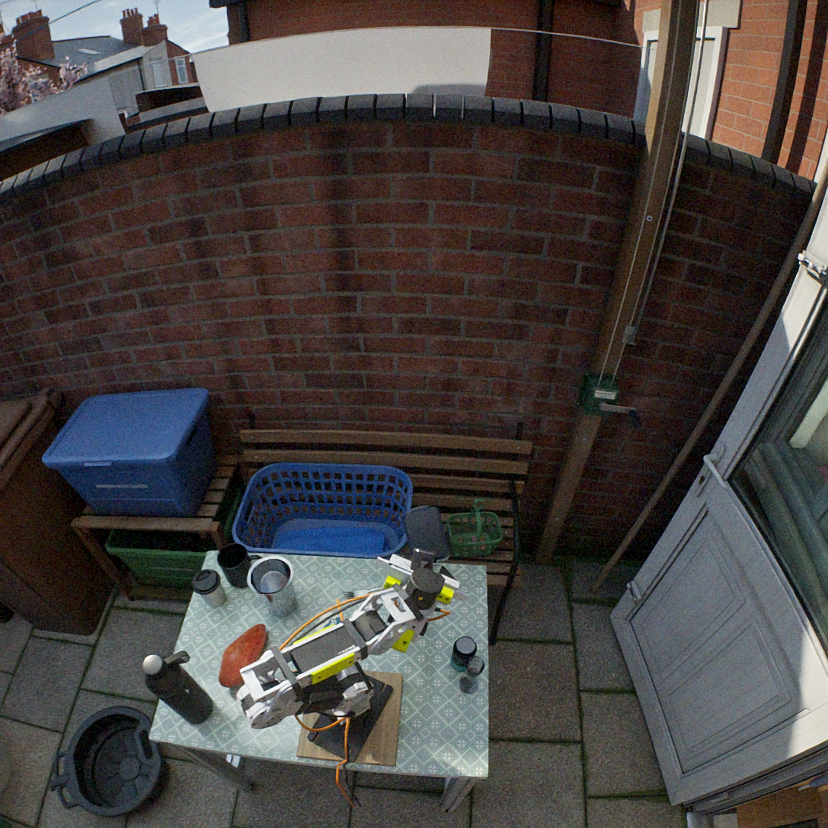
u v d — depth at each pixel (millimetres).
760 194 888
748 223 973
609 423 1690
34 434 1569
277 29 2068
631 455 1798
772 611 1106
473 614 1308
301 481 1825
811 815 1542
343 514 1932
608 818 1657
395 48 1543
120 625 2198
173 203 1134
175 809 1716
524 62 2193
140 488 1629
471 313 1409
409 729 1134
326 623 1245
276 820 1703
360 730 1113
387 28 1442
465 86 1761
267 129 960
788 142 871
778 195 869
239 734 1131
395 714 1143
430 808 1723
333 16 1995
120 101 11483
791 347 886
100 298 1399
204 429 1721
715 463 1271
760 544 1142
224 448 1994
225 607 1338
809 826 1509
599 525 2163
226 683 1144
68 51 11064
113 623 2205
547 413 1696
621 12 1597
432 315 1431
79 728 1741
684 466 1797
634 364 1465
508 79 2326
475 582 1366
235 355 1606
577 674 2011
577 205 1071
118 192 1084
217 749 1109
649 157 861
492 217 1143
